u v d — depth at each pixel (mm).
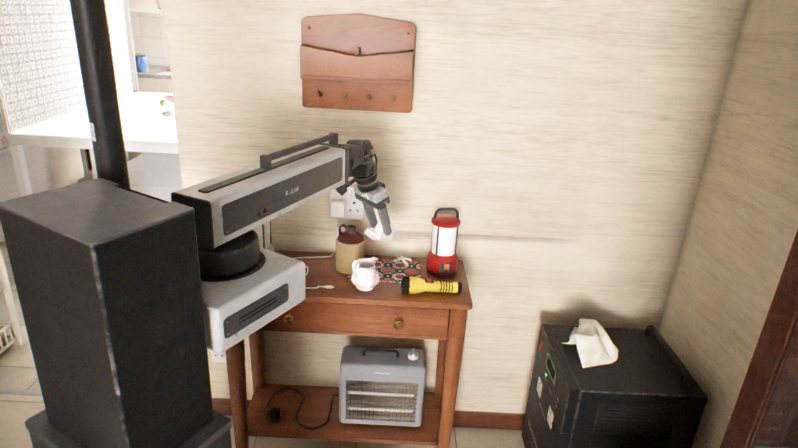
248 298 946
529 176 1845
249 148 1823
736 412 972
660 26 1661
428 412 2023
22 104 3425
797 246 847
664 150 1805
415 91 1745
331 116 1779
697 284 1821
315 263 1855
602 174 1839
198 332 873
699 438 1761
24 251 783
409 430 1932
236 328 934
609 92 1737
